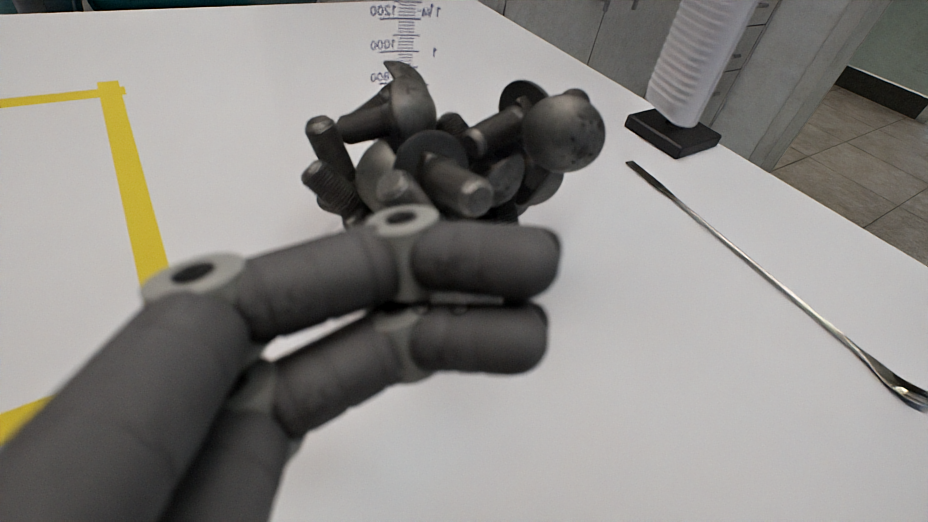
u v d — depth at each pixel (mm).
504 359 81
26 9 485
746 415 213
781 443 205
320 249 81
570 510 172
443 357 86
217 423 71
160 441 51
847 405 225
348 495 165
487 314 84
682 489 184
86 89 333
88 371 54
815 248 318
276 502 160
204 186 275
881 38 2736
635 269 276
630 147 387
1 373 179
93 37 393
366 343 86
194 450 58
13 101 309
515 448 186
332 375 82
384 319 89
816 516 183
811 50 1398
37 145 280
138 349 57
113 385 52
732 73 1534
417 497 168
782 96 1497
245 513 63
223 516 60
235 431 71
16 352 186
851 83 2906
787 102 1481
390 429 184
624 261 279
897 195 1985
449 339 84
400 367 88
